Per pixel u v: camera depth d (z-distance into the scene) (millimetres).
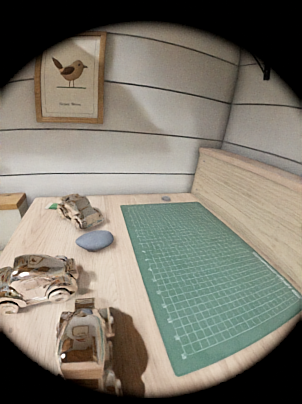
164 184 659
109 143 528
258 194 400
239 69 504
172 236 416
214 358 187
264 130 459
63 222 429
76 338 144
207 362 183
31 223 409
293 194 315
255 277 316
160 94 495
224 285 296
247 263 351
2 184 488
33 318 211
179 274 312
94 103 453
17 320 202
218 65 489
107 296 261
